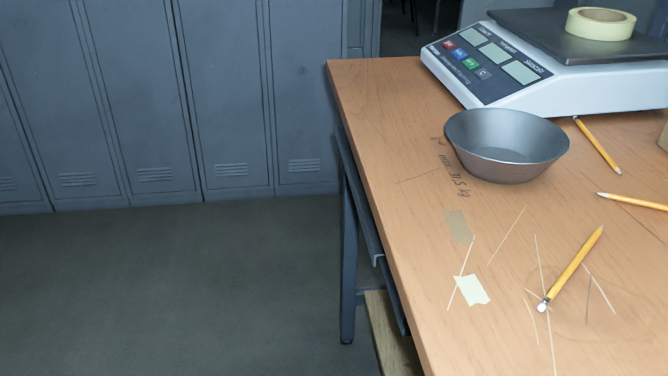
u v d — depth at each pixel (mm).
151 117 1942
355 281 1436
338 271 1846
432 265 577
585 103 861
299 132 2058
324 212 2143
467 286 548
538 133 769
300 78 1933
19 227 2042
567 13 1044
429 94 976
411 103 941
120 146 1991
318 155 2128
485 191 702
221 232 2026
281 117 2012
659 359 473
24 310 1680
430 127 861
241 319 1656
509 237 620
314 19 1819
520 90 836
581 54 837
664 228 637
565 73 831
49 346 1560
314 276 1824
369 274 1835
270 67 1895
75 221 2077
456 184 716
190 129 1989
